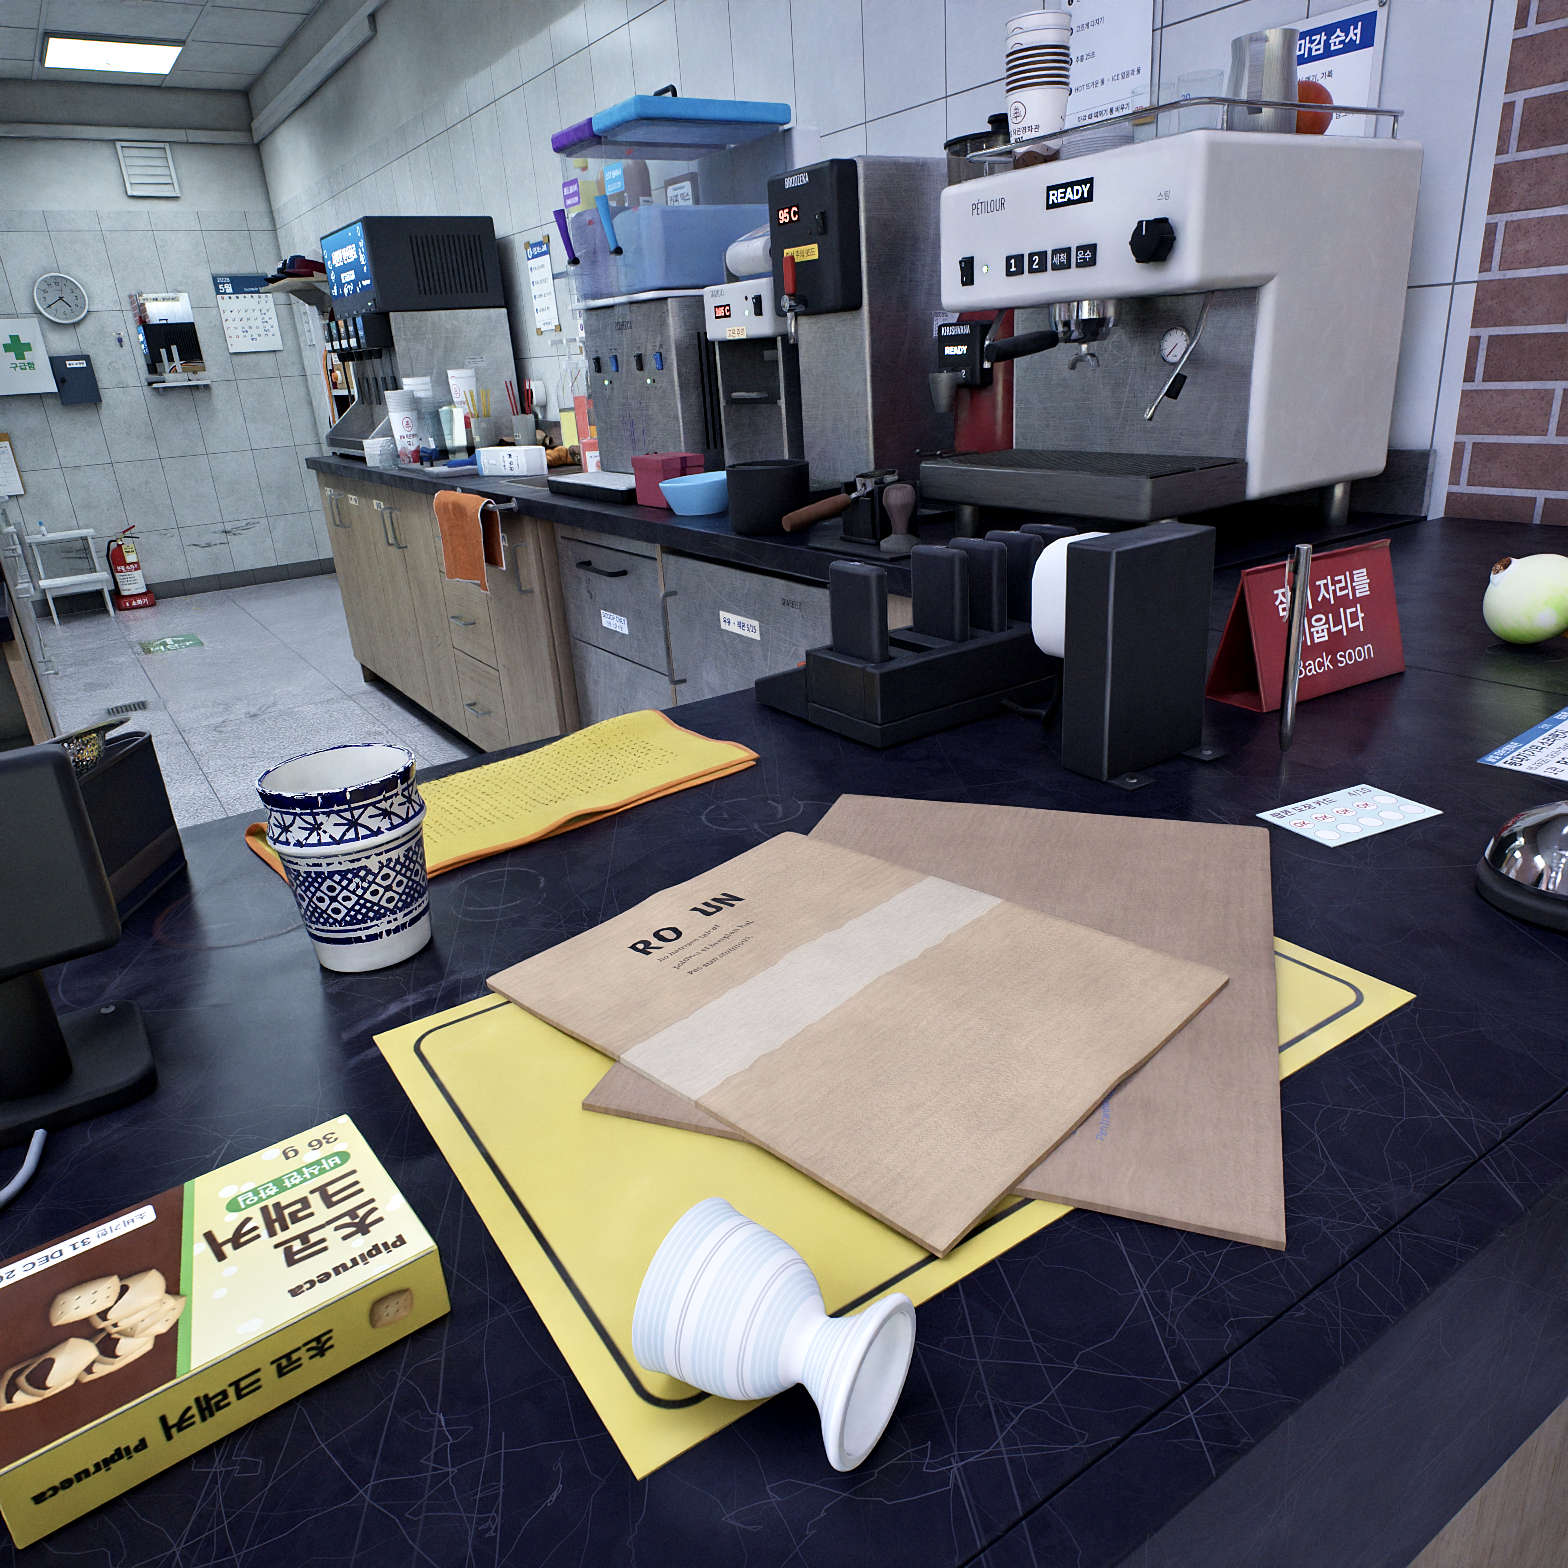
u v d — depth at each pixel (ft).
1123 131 4.513
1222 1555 1.031
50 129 19.592
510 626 9.673
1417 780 2.368
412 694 13.102
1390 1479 1.228
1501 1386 1.359
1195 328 4.669
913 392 6.539
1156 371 4.875
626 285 7.532
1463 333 4.960
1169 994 1.633
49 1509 0.995
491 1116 1.508
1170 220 4.140
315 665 16.470
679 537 6.563
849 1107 1.440
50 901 1.490
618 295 8.091
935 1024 1.595
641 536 6.969
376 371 13.824
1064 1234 1.250
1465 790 2.304
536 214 12.277
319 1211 1.233
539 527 8.724
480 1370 1.133
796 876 2.075
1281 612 2.838
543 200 12.053
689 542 6.478
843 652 2.852
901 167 6.106
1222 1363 1.086
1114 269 4.391
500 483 9.577
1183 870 2.023
